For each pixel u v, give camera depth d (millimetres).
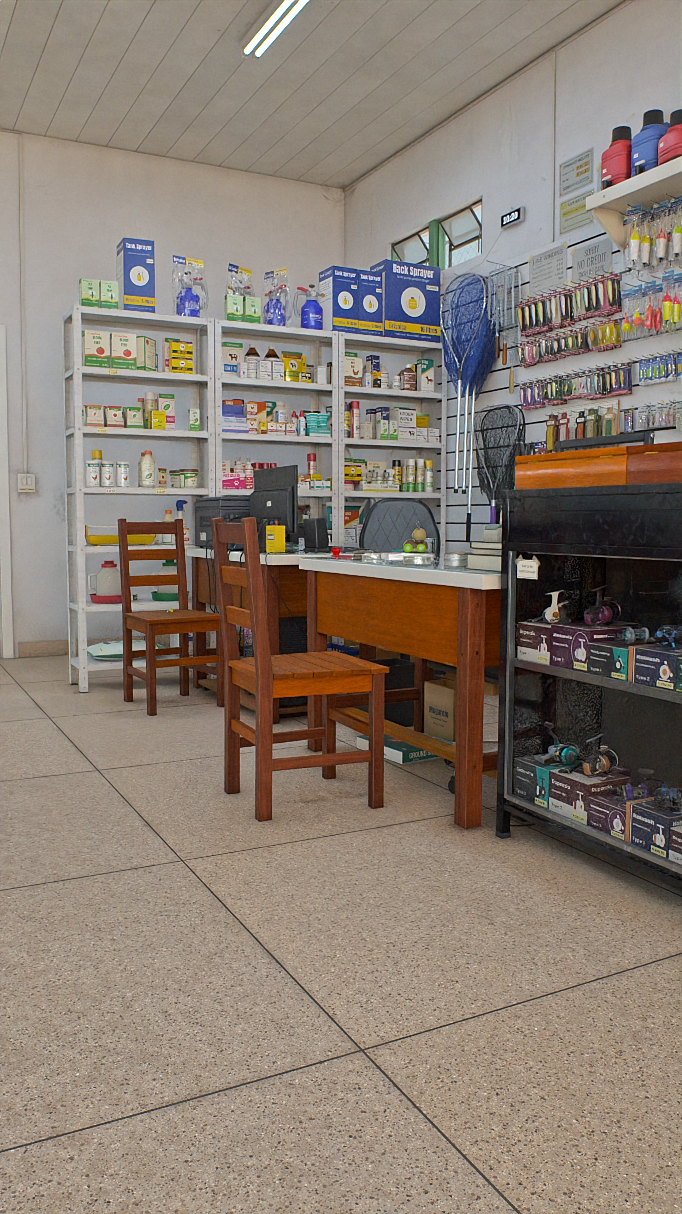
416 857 2479
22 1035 1599
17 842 2577
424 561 2989
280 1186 1232
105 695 4769
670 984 1783
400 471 5705
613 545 2200
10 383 5918
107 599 4906
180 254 6358
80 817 2802
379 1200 1206
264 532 4325
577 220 4670
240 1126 1360
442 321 5479
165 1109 1398
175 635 5127
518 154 5063
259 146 6076
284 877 2337
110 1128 1351
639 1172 1255
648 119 3910
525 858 2470
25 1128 1347
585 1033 1612
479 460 5320
